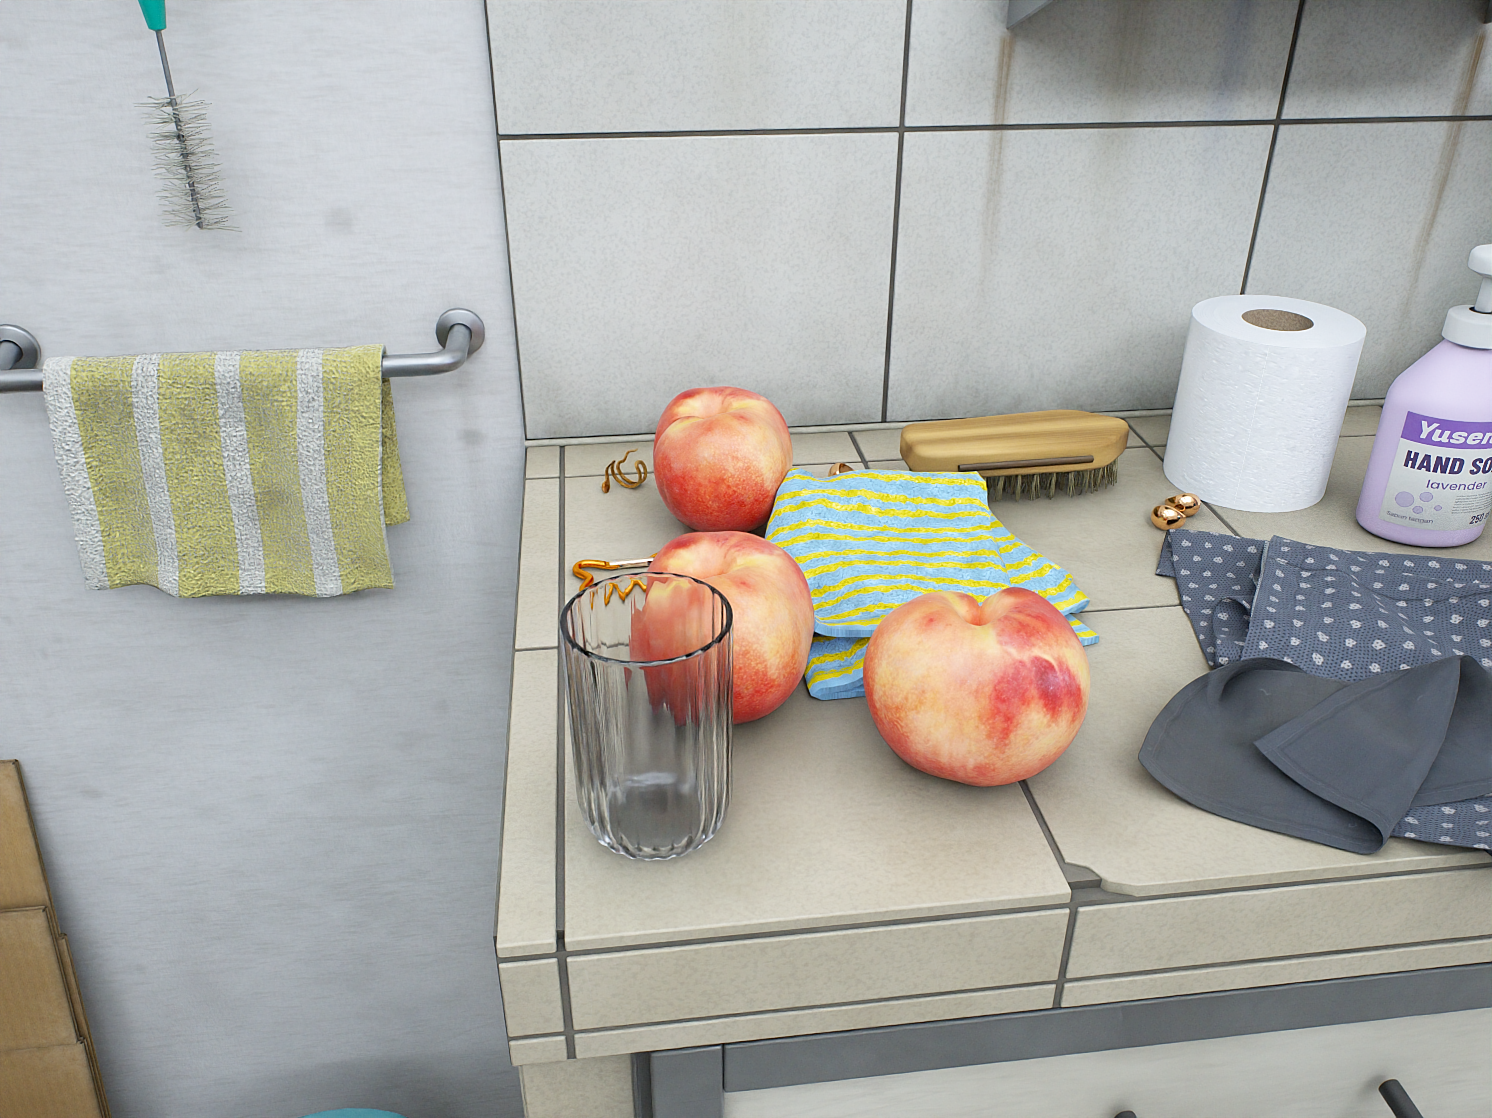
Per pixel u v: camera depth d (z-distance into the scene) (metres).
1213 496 0.773
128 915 1.010
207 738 0.937
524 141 0.749
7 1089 0.994
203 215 0.726
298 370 0.735
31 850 0.939
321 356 0.737
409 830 1.006
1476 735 0.559
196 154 0.698
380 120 0.740
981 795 0.533
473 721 0.962
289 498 0.772
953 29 0.750
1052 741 0.504
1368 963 0.527
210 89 0.719
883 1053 0.522
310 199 0.756
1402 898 0.510
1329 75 0.794
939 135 0.780
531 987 0.469
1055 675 0.497
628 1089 0.542
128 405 0.731
